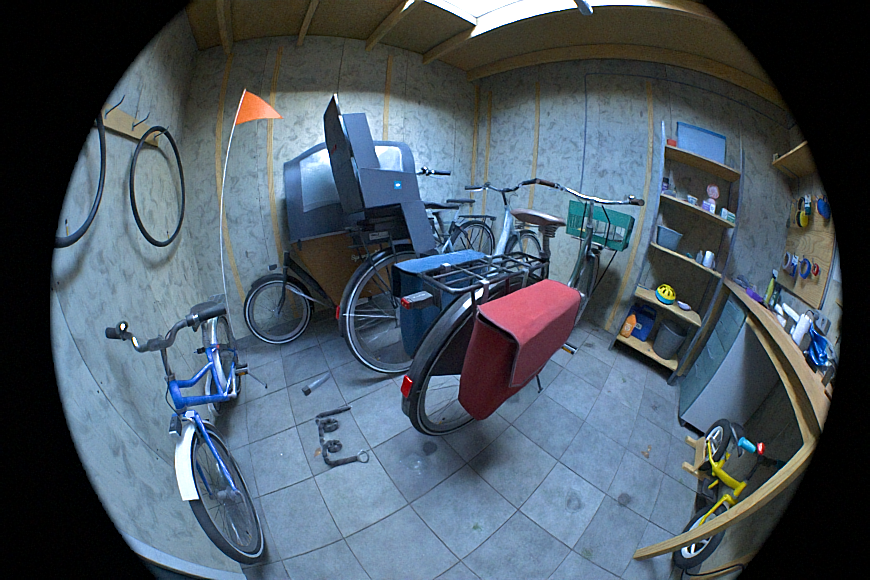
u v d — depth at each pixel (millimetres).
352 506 586
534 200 1883
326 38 702
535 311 419
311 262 1040
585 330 1698
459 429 955
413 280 604
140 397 204
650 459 651
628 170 1125
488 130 1924
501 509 613
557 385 1187
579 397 1093
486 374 456
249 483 520
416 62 1239
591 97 1044
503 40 911
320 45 721
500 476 742
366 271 942
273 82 708
